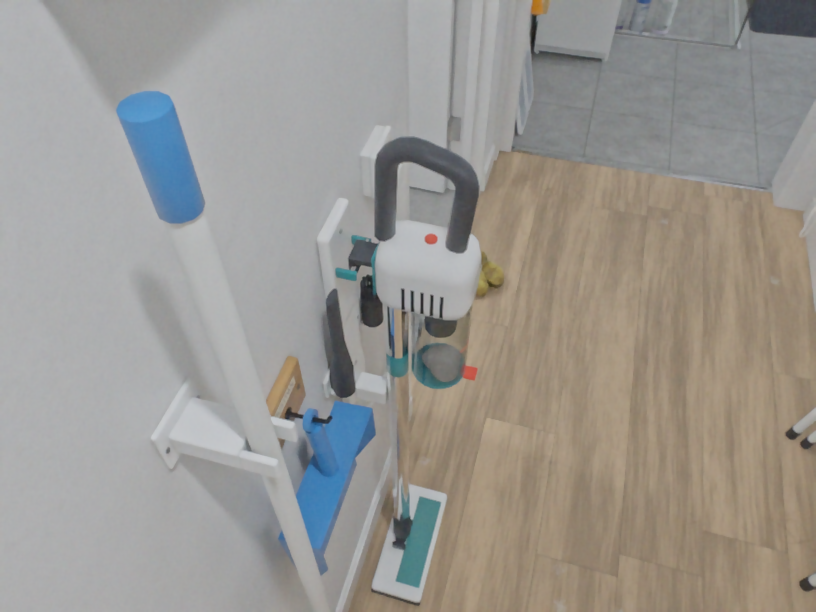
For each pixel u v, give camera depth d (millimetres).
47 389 393
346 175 847
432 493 1570
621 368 1851
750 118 2592
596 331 1934
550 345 1903
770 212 2251
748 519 1576
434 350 951
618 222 2227
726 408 1767
